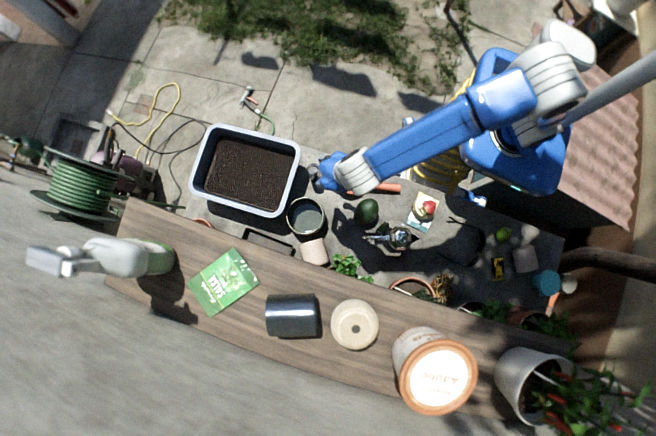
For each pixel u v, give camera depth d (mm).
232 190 975
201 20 2038
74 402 225
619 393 290
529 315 835
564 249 1804
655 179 1183
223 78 1985
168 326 495
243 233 992
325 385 488
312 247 936
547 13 1966
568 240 1808
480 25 1966
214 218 1035
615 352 1157
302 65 1972
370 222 975
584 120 1190
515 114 379
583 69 528
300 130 1931
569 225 1644
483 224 1003
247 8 2021
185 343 460
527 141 622
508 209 1842
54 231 717
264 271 536
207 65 2000
